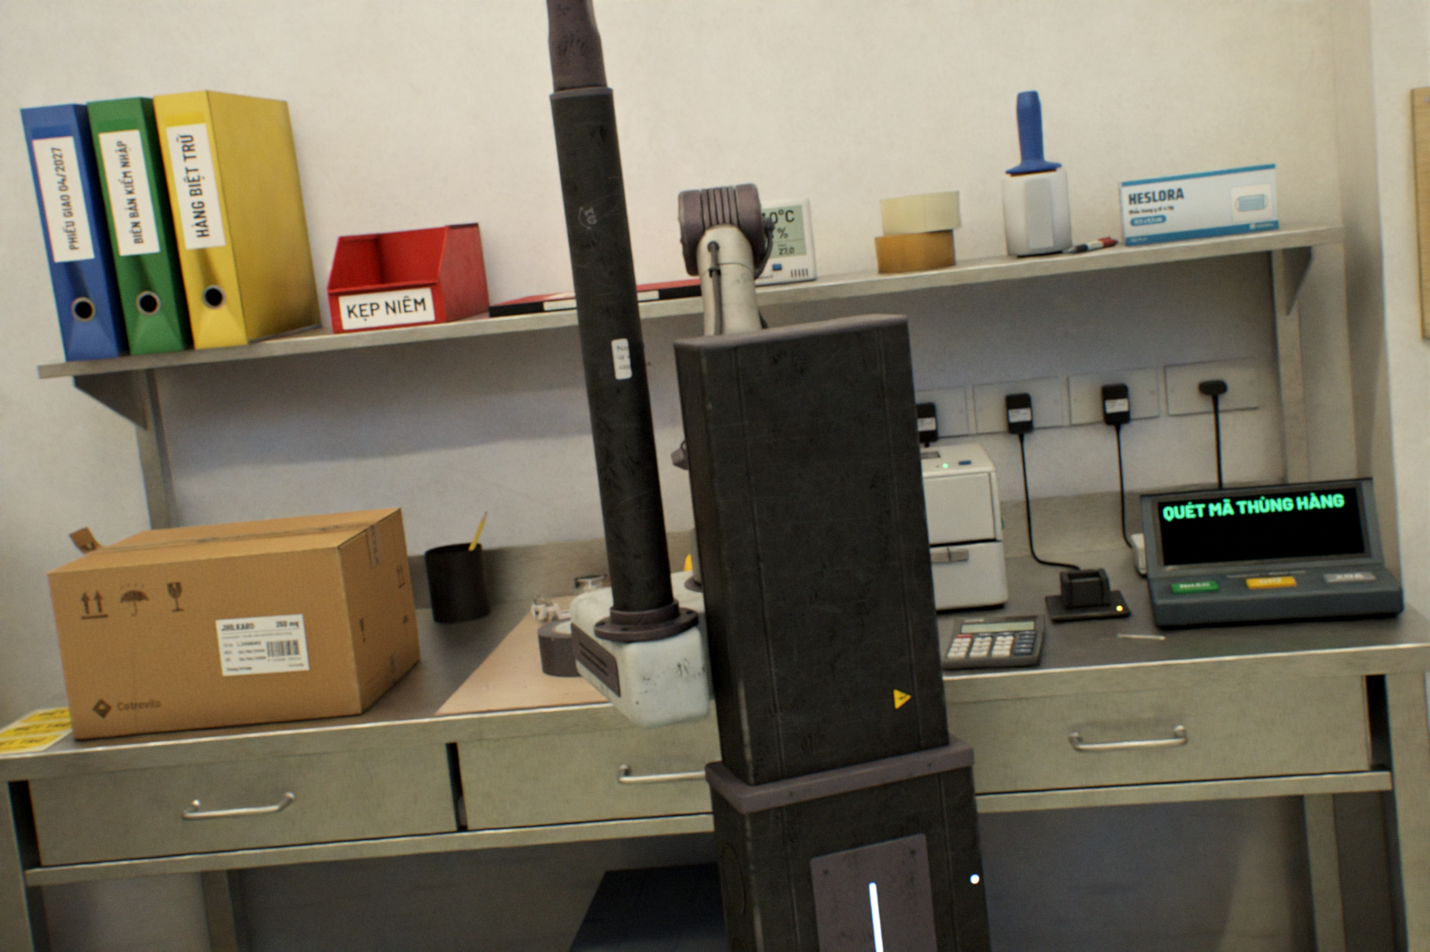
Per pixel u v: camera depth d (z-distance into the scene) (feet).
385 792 6.801
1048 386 8.236
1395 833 6.424
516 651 7.508
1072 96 8.063
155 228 7.614
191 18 8.437
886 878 5.018
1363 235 7.643
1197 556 7.051
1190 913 8.567
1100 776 6.497
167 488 8.625
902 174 8.193
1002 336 8.254
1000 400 8.269
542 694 6.768
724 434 4.802
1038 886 8.628
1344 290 8.066
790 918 4.949
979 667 6.468
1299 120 7.979
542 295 8.223
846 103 8.172
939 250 7.671
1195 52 7.981
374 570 7.082
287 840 6.871
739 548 4.847
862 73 8.145
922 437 8.220
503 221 8.422
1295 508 7.034
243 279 7.667
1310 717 6.384
